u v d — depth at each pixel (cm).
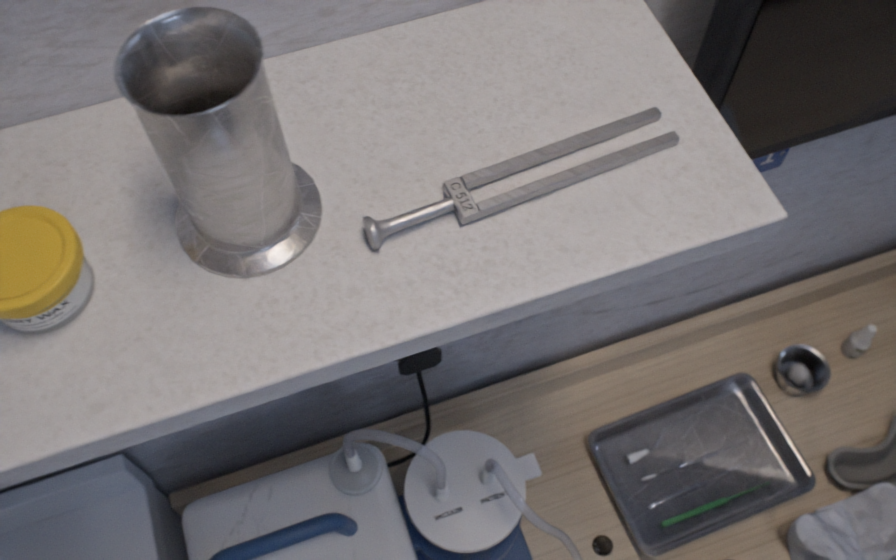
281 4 45.0
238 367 38.3
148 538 83.9
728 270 99.7
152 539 83.8
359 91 46.4
